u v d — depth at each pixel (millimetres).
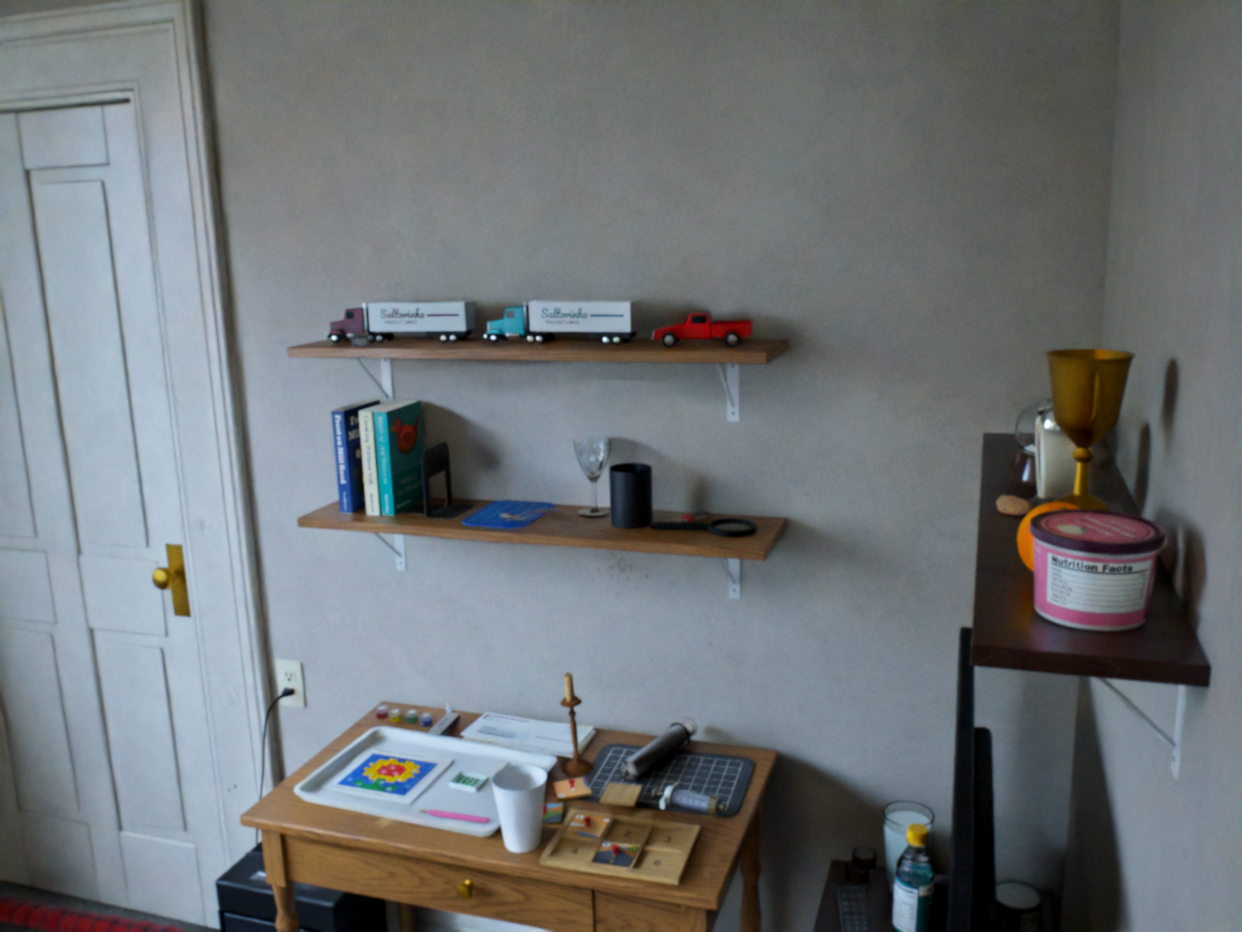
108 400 2525
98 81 2285
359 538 2342
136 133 2285
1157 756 1070
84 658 2720
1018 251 1805
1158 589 1015
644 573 2147
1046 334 1819
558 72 1986
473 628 2300
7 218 2499
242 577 2429
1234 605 779
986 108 1773
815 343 1944
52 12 2274
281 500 2386
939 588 1968
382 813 1902
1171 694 1012
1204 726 860
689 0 1885
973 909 1317
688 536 1929
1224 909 760
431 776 2033
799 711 2106
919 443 1924
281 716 2518
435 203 2118
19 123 2431
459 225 2112
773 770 2150
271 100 2183
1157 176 1242
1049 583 936
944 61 1778
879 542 1985
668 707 2194
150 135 2273
